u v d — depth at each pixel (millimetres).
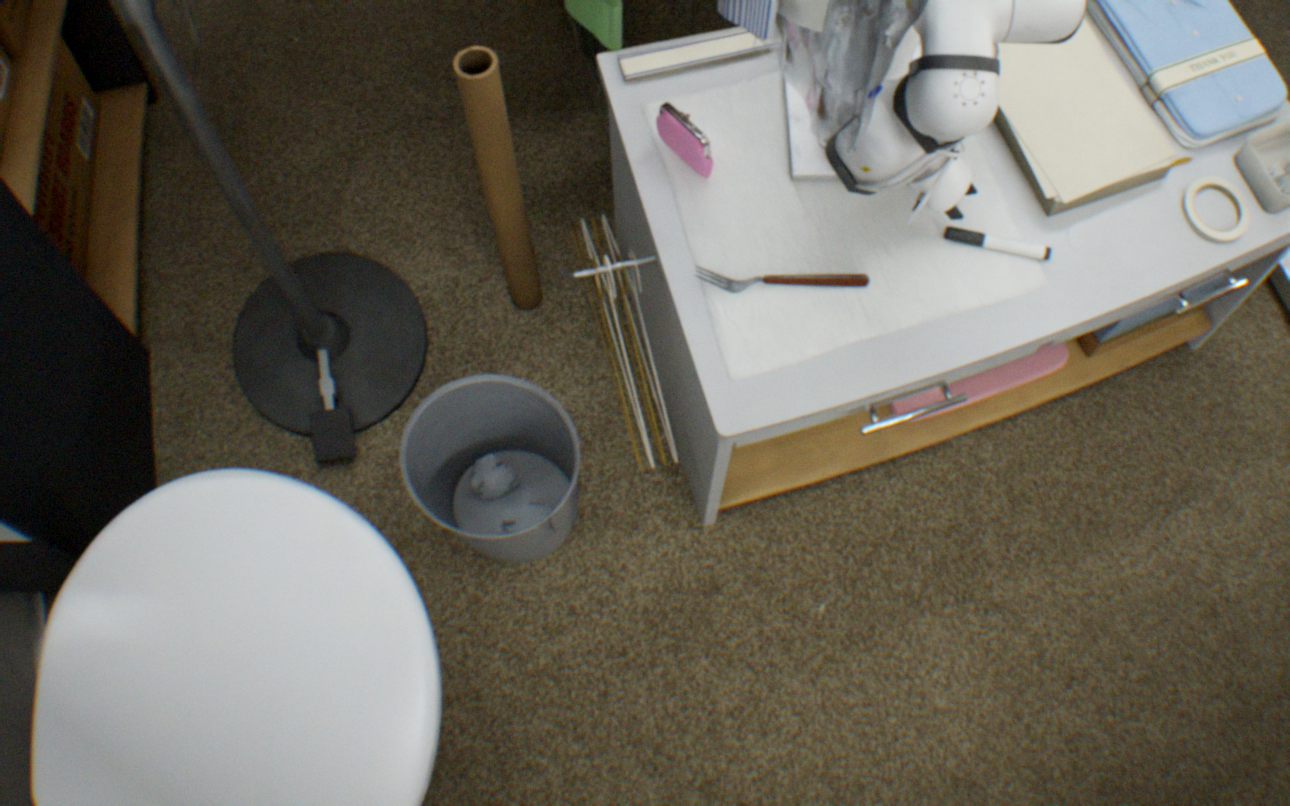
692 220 1171
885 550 1362
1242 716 1087
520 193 1410
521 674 1216
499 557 1299
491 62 1223
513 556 1283
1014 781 1075
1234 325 1606
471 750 1122
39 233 1204
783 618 1289
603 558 1353
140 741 678
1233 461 1419
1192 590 1265
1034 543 1355
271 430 1460
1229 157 1237
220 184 1184
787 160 1233
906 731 1152
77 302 1279
